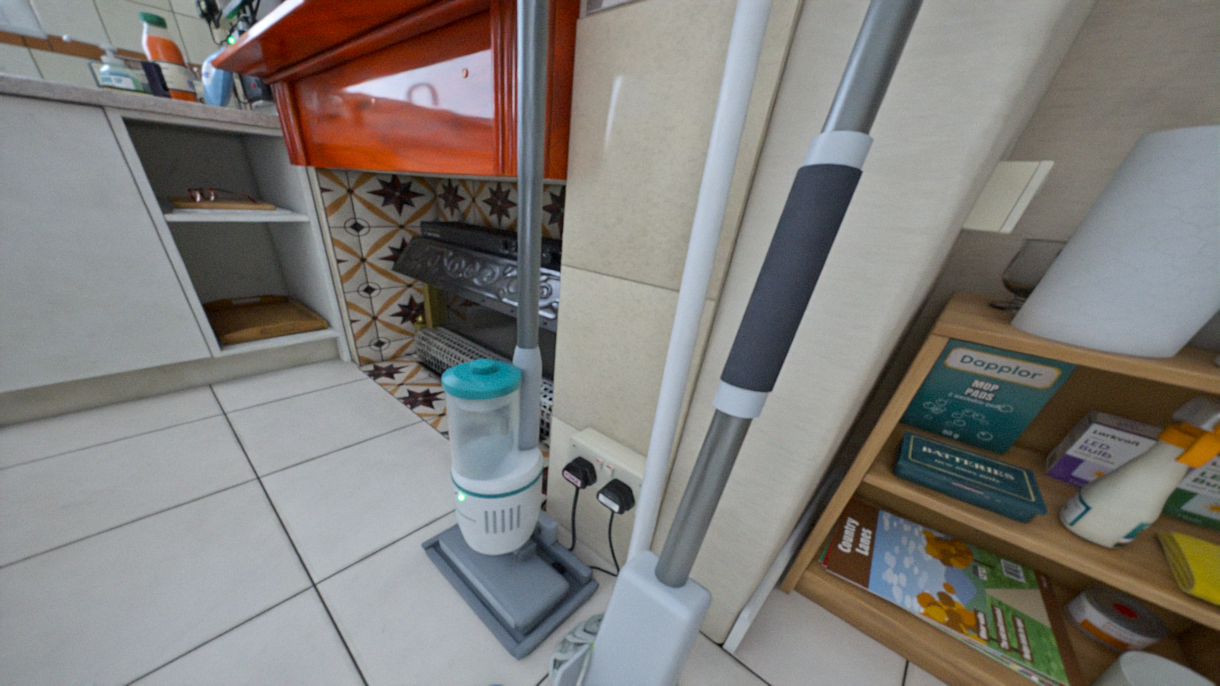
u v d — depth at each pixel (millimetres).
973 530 698
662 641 261
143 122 1106
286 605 593
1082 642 552
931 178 277
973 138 258
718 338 425
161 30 1157
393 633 567
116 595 590
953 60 253
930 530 714
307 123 899
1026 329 407
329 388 1202
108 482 793
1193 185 307
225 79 1026
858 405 446
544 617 587
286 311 1457
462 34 487
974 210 417
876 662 576
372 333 1335
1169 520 477
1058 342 377
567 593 611
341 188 1103
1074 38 448
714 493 252
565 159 473
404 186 1215
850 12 277
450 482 861
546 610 579
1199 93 444
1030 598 597
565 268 535
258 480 829
